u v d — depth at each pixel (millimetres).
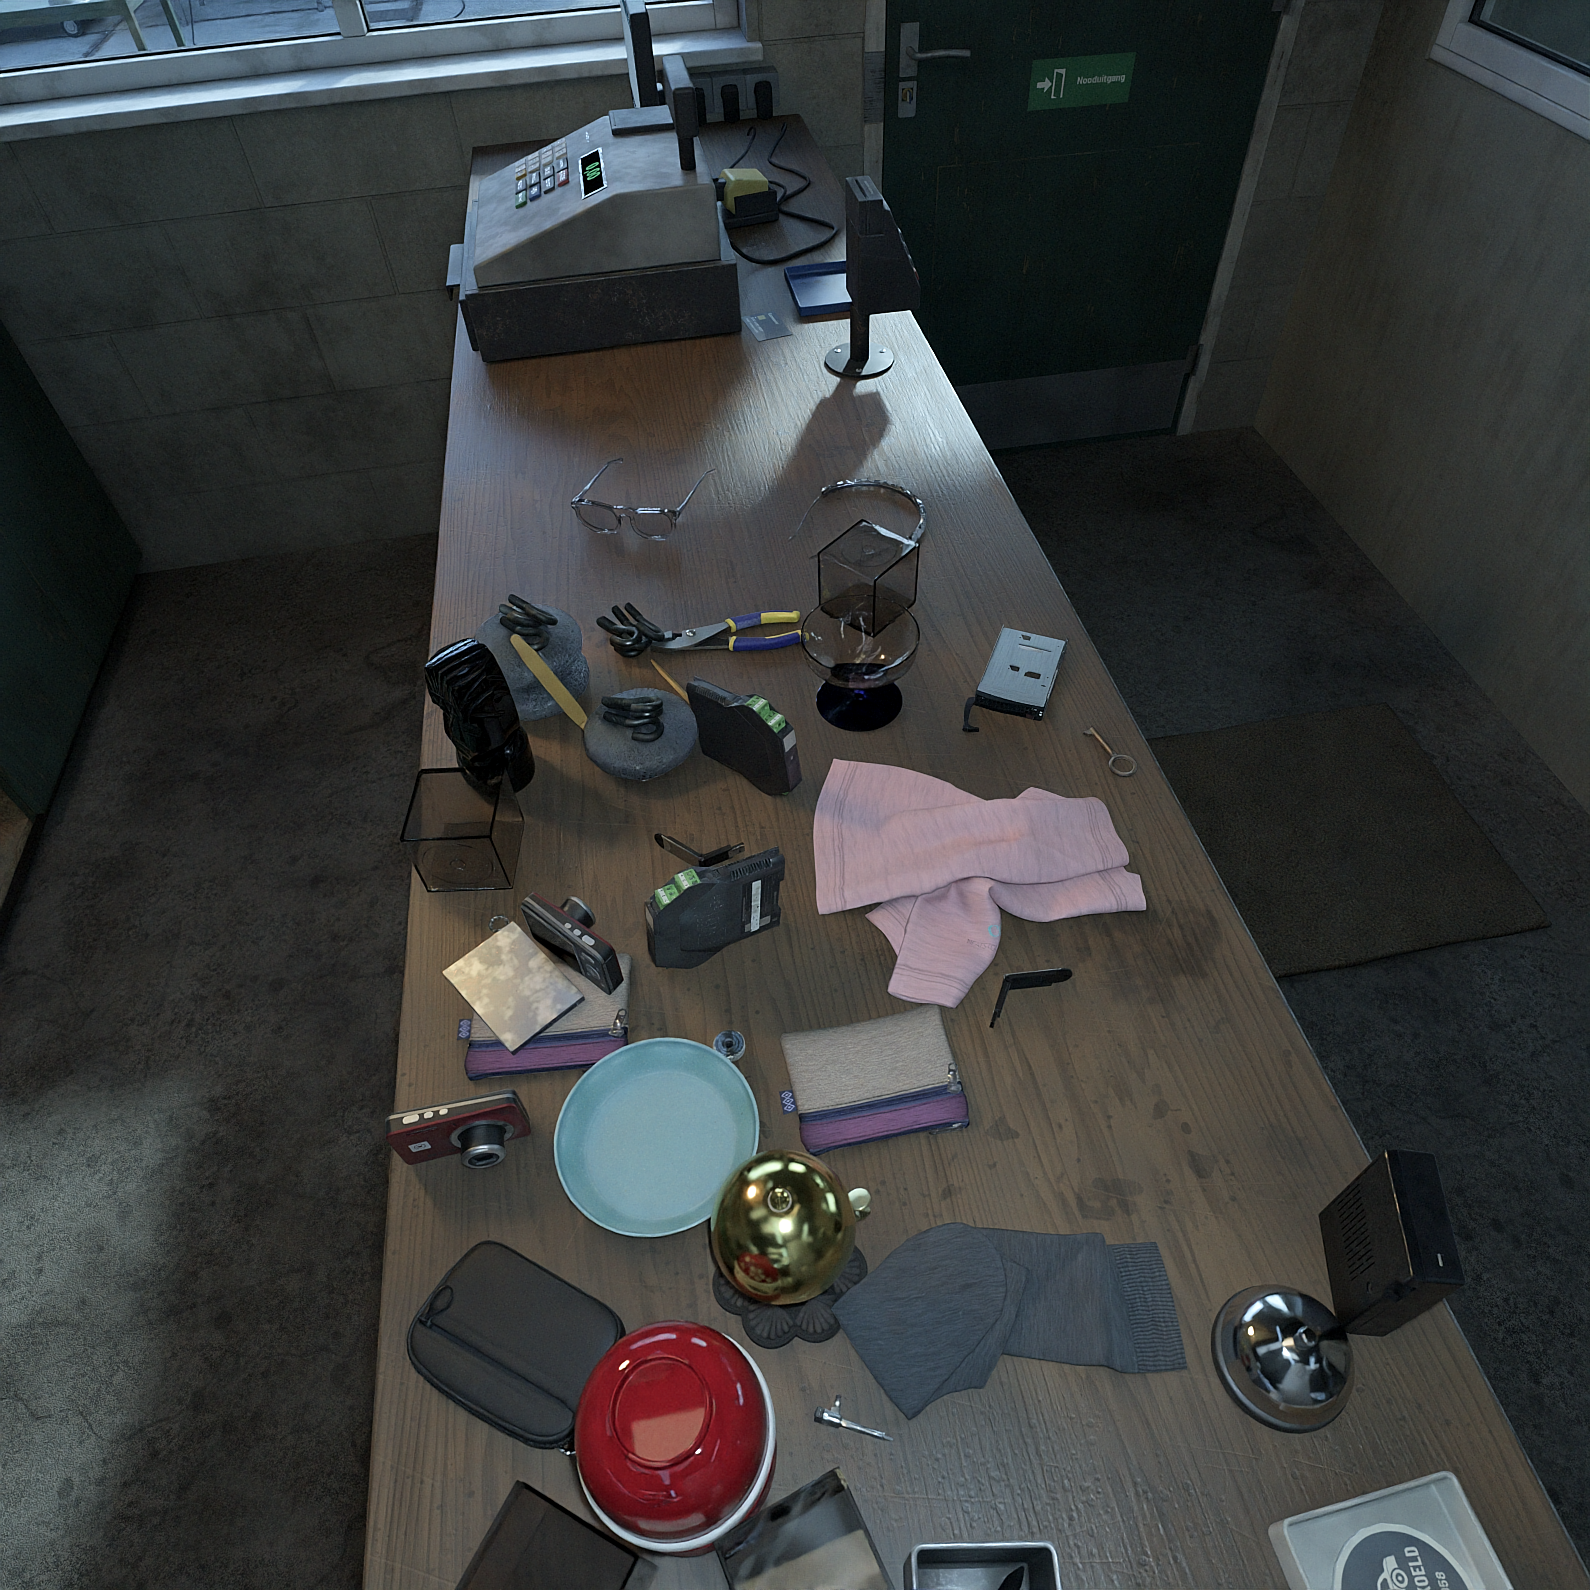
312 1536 1395
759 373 1502
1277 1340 626
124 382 2437
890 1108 772
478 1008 829
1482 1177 1655
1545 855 2059
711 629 1124
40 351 2350
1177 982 842
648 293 1509
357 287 2378
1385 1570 582
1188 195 2557
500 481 1344
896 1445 639
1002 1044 812
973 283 2628
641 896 914
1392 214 2395
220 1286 1611
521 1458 641
